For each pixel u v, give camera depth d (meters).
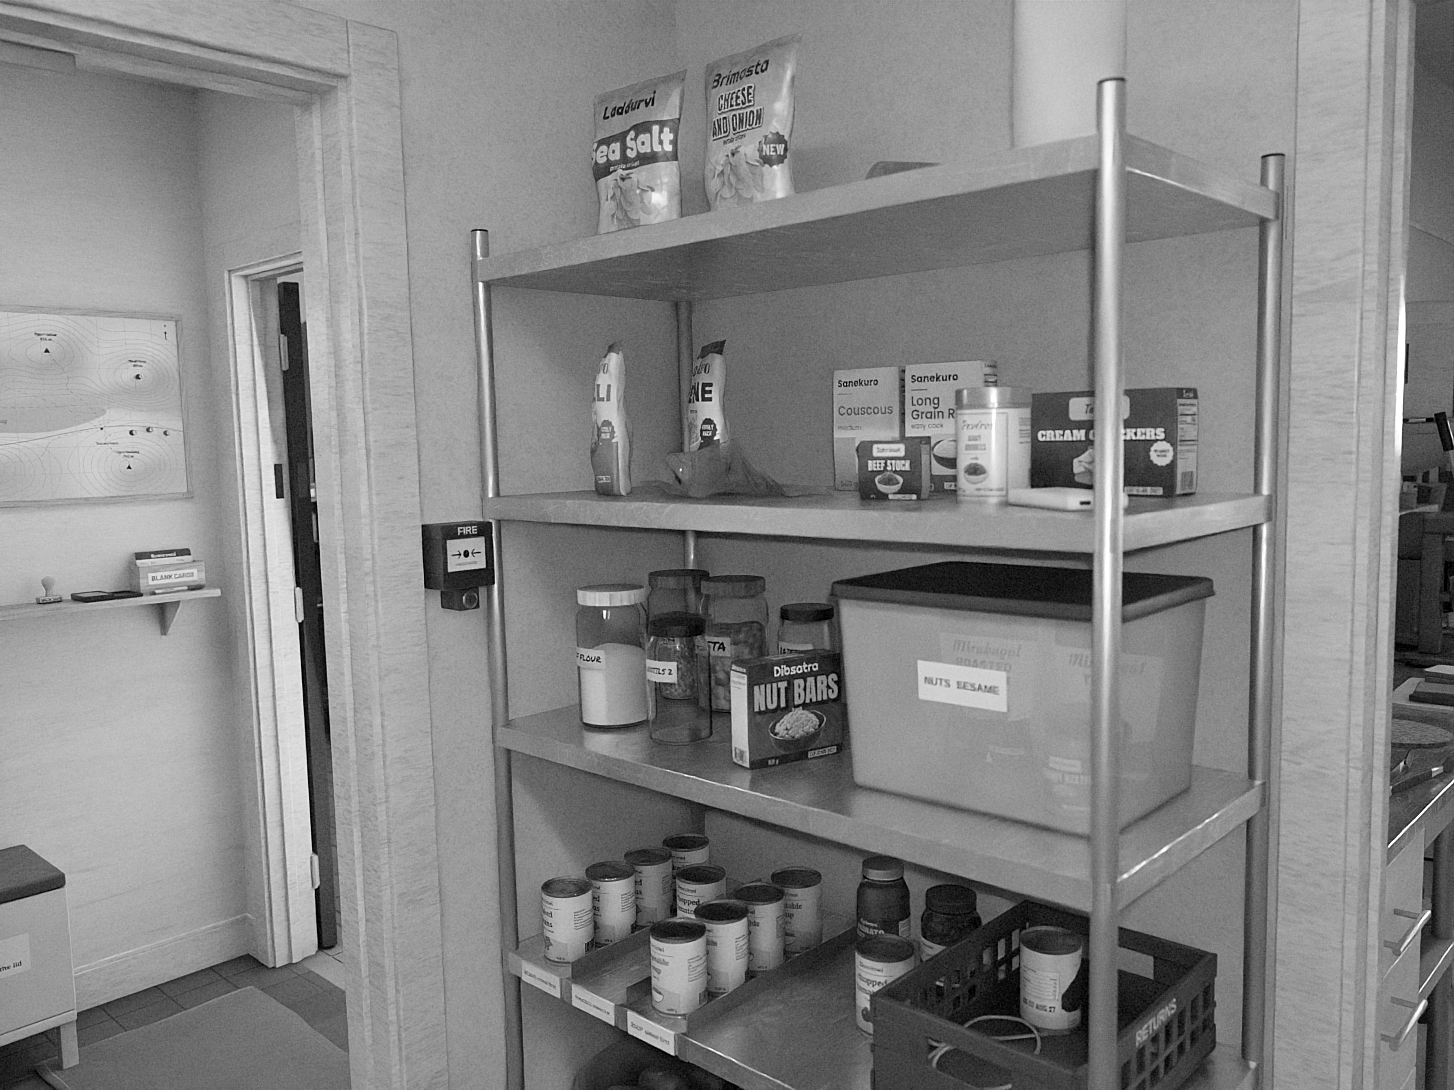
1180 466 1.319
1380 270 1.277
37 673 3.027
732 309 1.924
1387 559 1.326
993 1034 1.457
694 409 1.732
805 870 1.773
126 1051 2.907
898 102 1.669
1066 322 1.523
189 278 3.256
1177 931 1.492
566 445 1.830
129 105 3.119
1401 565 3.130
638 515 1.469
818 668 1.504
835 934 1.790
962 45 1.591
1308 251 1.301
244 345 3.208
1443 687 2.487
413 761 1.639
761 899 1.667
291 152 2.889
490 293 1.671
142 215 3.157
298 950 3.403
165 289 3.211
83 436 3.067
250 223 3.072
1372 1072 1.386
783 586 1.901
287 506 3.322
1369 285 1.275
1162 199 1.165
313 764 3.421
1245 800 1.323
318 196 1.560
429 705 1.653
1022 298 1.563
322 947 3.499
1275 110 1.326
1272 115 1.329
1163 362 1.440
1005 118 1.557
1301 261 1.306
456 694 1.704
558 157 1.790
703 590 1.774
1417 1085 2.412
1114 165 1.009
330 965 3.375
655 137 1.629
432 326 1.644
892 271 1.646
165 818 3.283
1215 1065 1.400
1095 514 1.049
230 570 3.346
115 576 3.154
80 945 3.137
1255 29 1.333
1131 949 1.477
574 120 1.809
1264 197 1.270
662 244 1.397
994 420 1.271
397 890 1.630
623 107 1.674
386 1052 1.661
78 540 3.082
